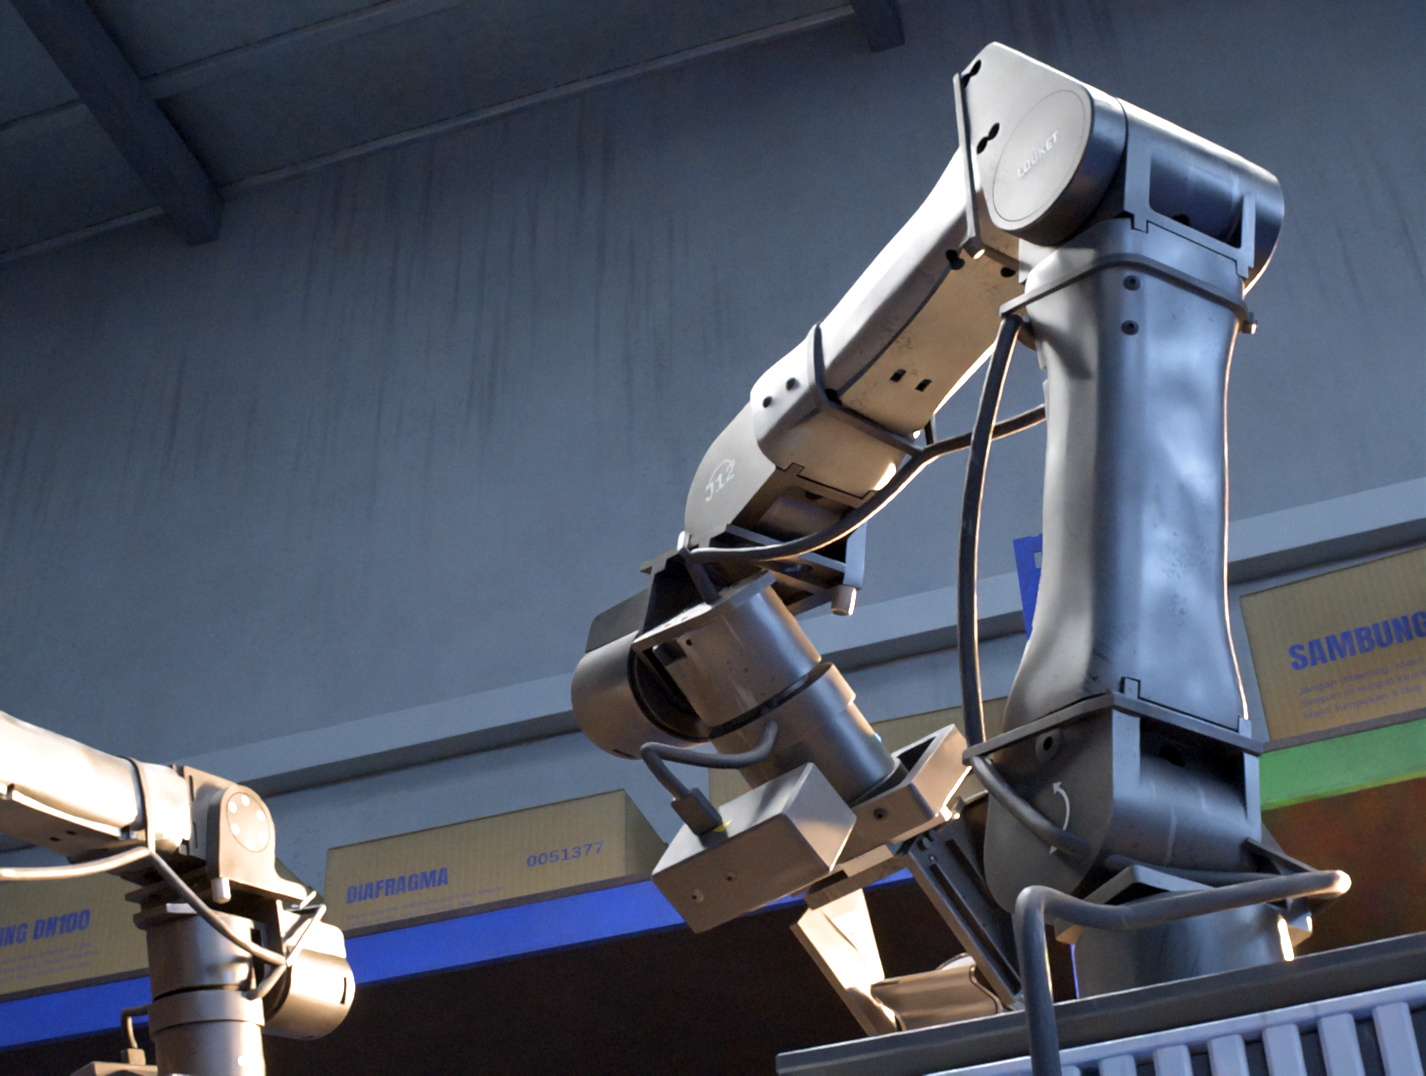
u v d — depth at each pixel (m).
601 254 3.425
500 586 3.051
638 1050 2.263
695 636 0.993
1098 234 0.822
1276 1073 0.531
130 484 3.446
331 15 3.597
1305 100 3.144
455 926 2.065
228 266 3.722
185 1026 1.268
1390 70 3.127
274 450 3.384
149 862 1.268
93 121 3.742
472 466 3.219
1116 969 0.669
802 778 0.939
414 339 3.441
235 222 3.797
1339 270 2.920
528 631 2.982
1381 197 2.978
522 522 3.114
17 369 3.738
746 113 3.530
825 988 2.177
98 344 3.705
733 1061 2.283
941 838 1.007
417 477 3.242
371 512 3.227
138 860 1.296
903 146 3.358
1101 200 0.834
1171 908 0.591
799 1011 2.210
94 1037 2.234
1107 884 0.690
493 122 3.735
